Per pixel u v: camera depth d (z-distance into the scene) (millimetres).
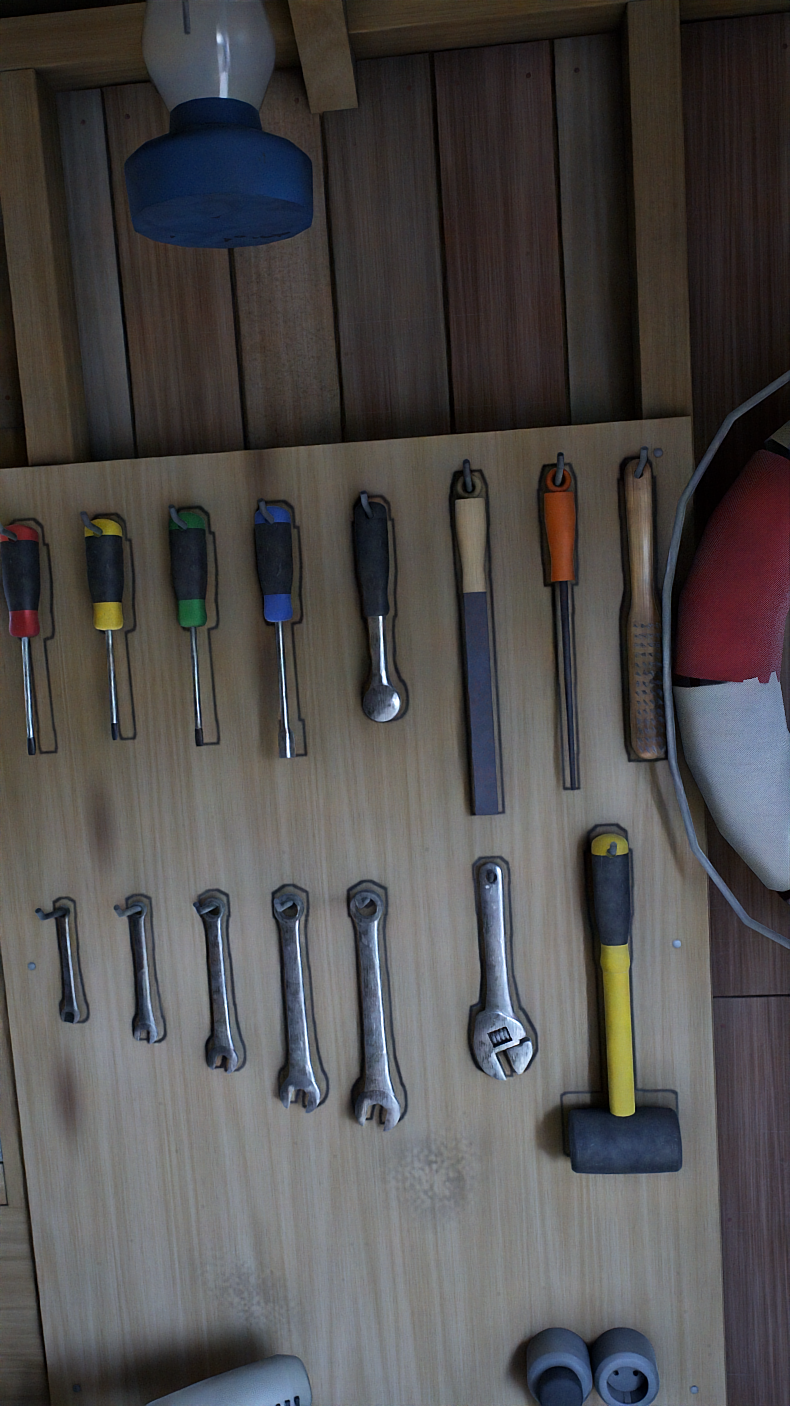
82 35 1025
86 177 1088
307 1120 1123
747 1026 1134
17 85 1036
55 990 1128
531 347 1073
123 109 1075
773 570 943
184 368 1101
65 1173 1152
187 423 1107
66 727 1093
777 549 939
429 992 1095
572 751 1028
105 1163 1147
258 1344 1158
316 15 976
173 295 1093
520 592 1040
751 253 1043
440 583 1045
